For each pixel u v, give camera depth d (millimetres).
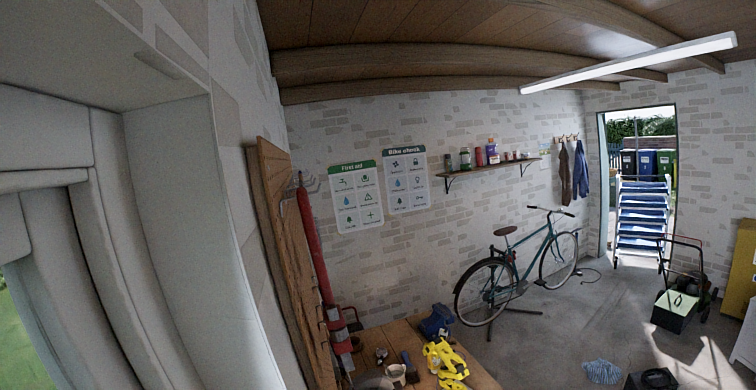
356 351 1297
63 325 99
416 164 2458
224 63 247
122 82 122
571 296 2540
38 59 67
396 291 2518
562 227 3087
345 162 2291
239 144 283
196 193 198
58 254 109
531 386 1603
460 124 2548
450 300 2697
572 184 3078
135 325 143
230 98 263
